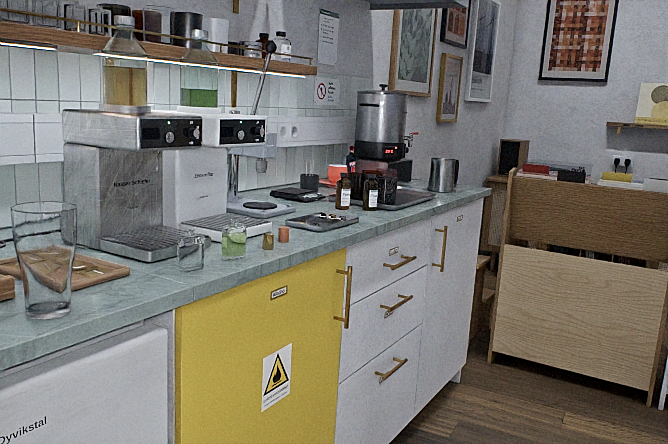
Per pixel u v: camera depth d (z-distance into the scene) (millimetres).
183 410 1119
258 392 1325
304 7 2270
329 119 2404
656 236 2583
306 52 2326
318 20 2363
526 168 2822
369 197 1852
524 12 4697
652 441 2362
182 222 1414
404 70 3056
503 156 4634
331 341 1584
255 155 1692
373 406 1894
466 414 2490
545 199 2776
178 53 1456
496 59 4434
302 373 1479
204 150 1456
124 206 1272
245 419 1297
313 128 2314
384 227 1692
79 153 1218
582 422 2479
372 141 2419
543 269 2798
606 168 4553
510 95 4843
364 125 2427
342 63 2568
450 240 2296
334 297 1562
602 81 4455
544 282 2804
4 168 1356
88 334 870
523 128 4827
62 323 850
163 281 1063
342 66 2571
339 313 1600
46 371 872
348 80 2613
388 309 1790
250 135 1409
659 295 2561
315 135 2334
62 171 1484
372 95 2387
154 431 1068
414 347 2133
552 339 2823
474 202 2488
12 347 770
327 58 2451
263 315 1297
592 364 2745
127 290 1004
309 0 2291
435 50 3419
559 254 2751
